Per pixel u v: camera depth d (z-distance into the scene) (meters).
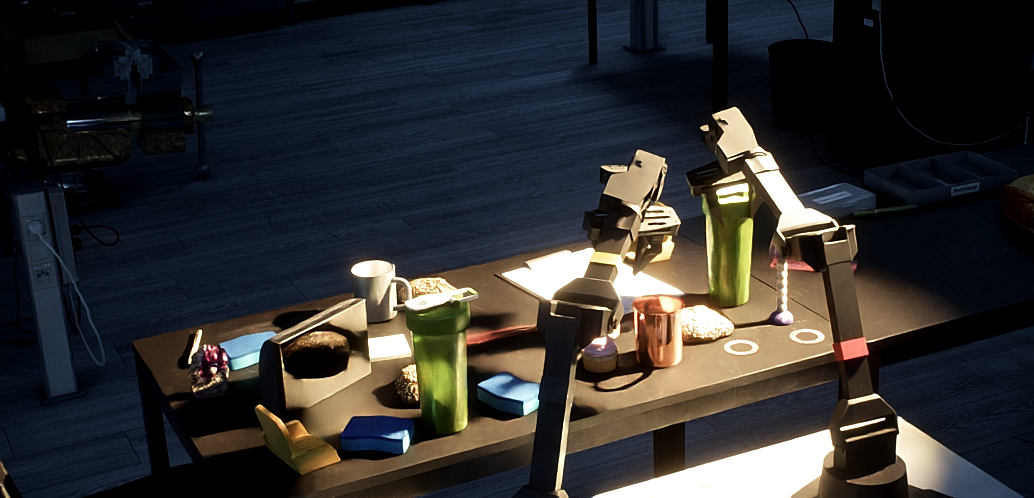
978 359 4.215
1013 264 2.931
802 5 8.129
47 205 4.056
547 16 8.167
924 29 5.300
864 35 5.475
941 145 5.499
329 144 6.263
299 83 7.146
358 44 7.783
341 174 5.905
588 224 2.404
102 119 5.643
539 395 2.138
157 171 6.035
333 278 4.947
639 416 2.486
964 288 2.838
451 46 7.664
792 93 6.092
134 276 5.037
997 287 2.836
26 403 4.221
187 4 7.862
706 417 3.972
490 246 5.144
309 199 5.657
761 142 6.040
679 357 2.598
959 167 3.443
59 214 4.166
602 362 2.570
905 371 4.166
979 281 2.864
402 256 5.096
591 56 7.233
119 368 4.399
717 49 6.232
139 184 5.898
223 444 2.409
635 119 6.396
